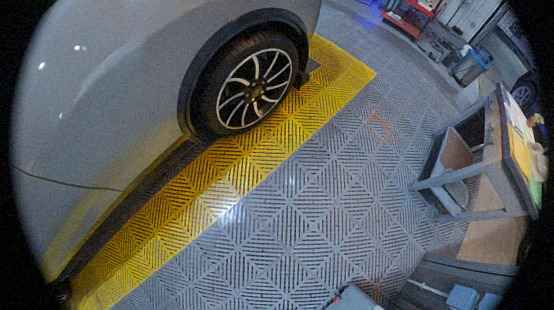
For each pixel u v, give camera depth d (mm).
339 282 730
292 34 793
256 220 866
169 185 936
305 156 1013
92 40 181
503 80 1900
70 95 195
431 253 752
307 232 847
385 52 1536
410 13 1655
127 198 607
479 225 782
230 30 431
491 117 471
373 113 1155
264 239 853
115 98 303
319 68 1310
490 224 767
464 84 1372
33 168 154
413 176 999
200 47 410
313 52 1396
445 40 1958
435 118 1179
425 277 602
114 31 208
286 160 1002
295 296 702
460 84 1446
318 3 606
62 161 236
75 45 157
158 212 849
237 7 385
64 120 203
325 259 786
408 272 738
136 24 235
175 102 490
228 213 875
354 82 1267
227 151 1046
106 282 598
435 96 1291
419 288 574
